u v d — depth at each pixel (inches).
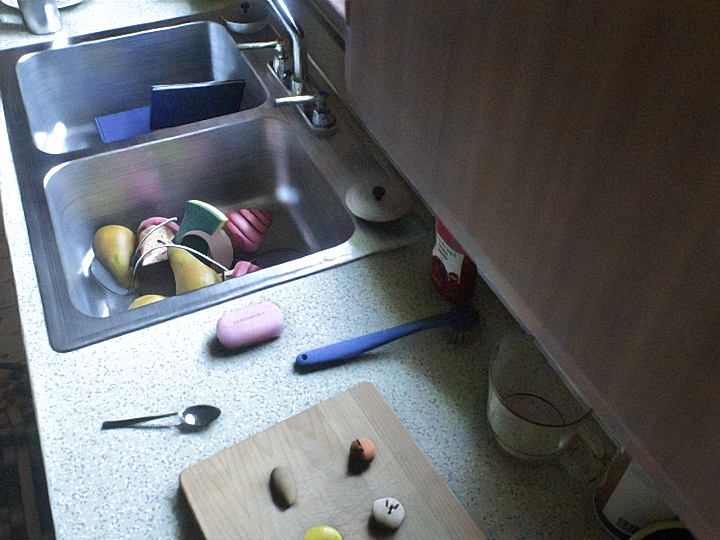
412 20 13.89
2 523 65.82
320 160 46.99
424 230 42.29
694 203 8.63
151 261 45.99
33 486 68.43
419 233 42.10
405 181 45.75
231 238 48.75
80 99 59.98
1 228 94.21
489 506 30.40
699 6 7.74
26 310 37.60
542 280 12.33
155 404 33.67
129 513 29.90
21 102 51.15
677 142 8.60
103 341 36.25
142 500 30.31
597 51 9.40
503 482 31.19
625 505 27.72
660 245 9.39
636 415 10.98
